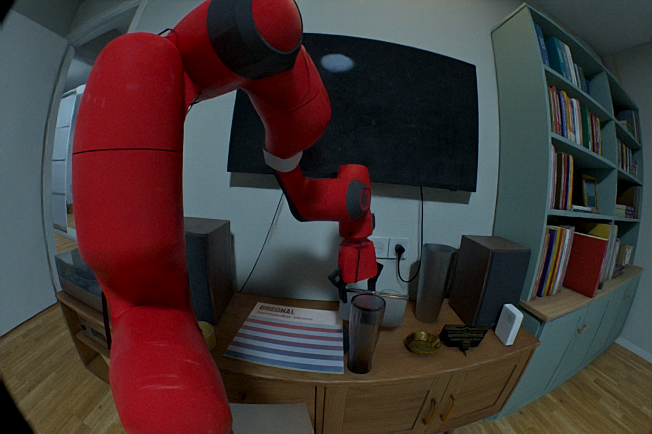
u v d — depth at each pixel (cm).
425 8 86.1
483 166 94.6
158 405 7.9
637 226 82.1
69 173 178.1
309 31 83.4
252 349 53.1
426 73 81.2
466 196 94.9
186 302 20.8
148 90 11.8
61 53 59.1
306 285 92.1
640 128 74.2
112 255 10.9
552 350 60.4
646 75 53.7
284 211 89.0
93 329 44.5
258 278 90.3
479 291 67.1
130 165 11.5
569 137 67.2
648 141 68.7
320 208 50.2
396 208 92.6
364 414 49.8
